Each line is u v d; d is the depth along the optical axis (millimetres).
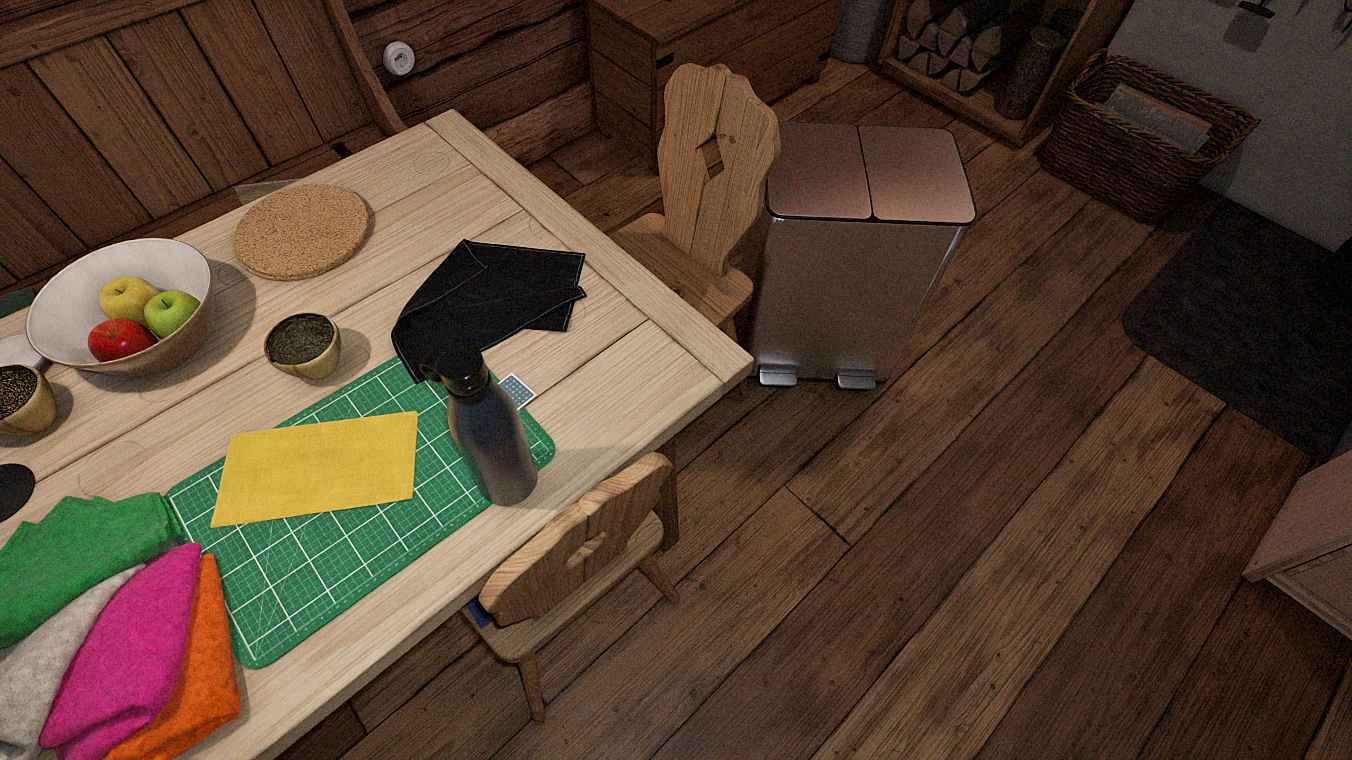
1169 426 1884
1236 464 1822
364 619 814
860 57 2818
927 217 1421
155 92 1455
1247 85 2201
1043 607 1597
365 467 918
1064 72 2306
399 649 813
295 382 998
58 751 723
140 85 1435
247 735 743
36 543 822
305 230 1144
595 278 1126
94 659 724
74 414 960
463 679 1480
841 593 1604
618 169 2430
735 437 1832
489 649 1516
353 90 1733
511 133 2271
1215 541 1699
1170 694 1497
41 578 777
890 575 1631
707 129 1346
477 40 1968
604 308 1091
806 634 1550
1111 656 1539
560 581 971
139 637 735
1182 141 2237
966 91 2613
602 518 833
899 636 1552
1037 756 1423
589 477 925
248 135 1625
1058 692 1494
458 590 836
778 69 2499
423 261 1138
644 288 1116
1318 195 2226
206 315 980
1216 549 1687
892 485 1764
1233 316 2111
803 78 2657
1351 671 1533
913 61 2668
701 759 1406
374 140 1775
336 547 858
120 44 1372
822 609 1582
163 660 722
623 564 1168
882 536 1685
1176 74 2326
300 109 1672
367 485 904
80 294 1002
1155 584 1634
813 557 1651
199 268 1027
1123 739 1445
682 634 1543
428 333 1048
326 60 1650
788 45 2447
